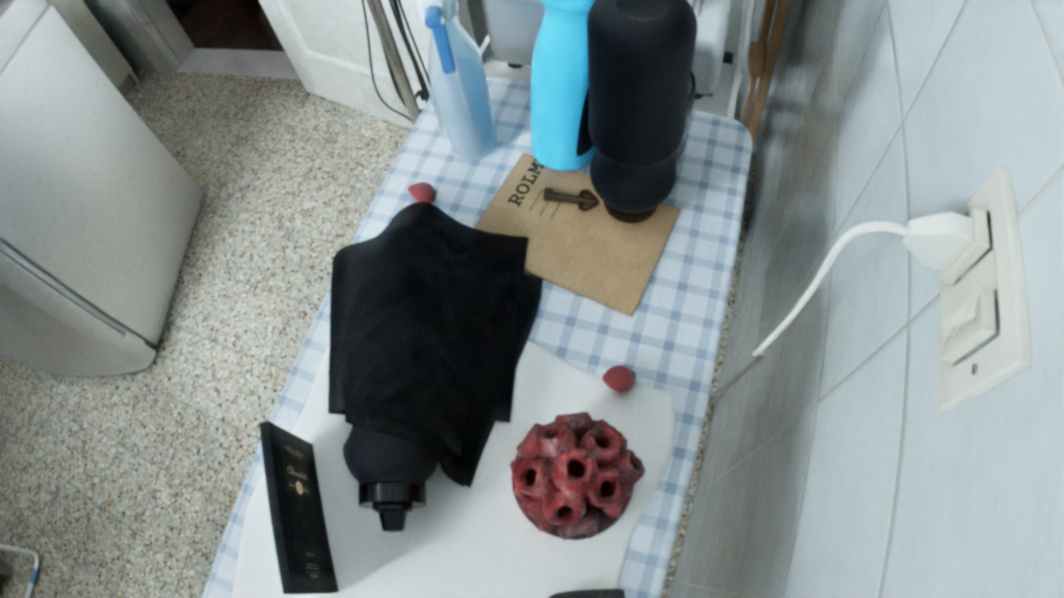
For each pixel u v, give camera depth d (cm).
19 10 90.3
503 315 52.4
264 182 178.3
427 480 46.4
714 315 51.2
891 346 38.8
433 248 50.6
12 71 91.0
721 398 126.5
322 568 41.2
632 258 54.0
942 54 36.7
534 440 42.7
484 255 54.6
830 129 73.5
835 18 79.6
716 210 56.1
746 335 113.0
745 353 108.7
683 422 47.1
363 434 40.9
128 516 130.4
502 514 44.8
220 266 164.7
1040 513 17.4
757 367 92.4
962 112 32.5
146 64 215.2
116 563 124.2
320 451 48.1
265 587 42.7
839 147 66.8
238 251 166.6
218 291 160.6
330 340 47.9
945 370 28.2
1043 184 22.1
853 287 51.3
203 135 192.9
